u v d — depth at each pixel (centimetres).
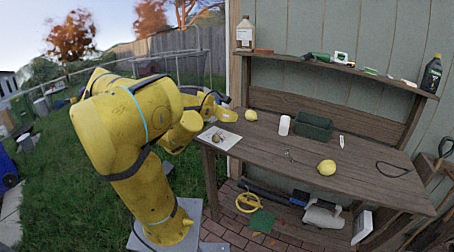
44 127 230.4
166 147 61.0
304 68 81.2
